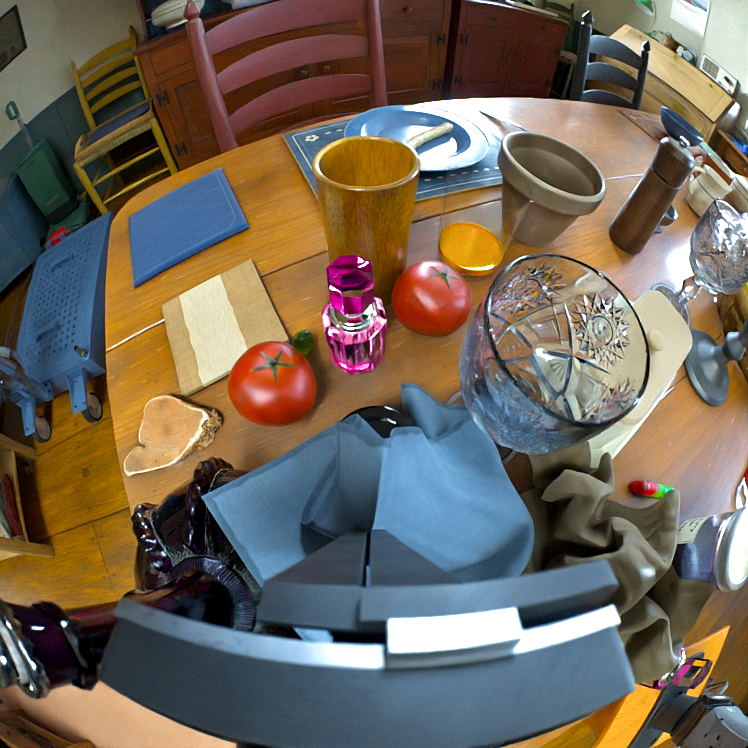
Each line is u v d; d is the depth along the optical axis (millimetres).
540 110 527
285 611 54
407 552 96
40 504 863
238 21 390
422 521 173
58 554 793
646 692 176
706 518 185
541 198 274
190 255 348
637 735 130
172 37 786
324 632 139
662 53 943
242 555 142
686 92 958
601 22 1337
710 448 261
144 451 259
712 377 277
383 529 150
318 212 375
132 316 321
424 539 168
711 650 173
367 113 439
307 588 59
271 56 498
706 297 346
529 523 200
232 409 282
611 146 491
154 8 702
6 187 918
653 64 1043
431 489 188
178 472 258
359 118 431
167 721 555
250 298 321
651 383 223
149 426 262
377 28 511
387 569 75
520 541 202
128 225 384
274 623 52
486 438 243
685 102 1016
